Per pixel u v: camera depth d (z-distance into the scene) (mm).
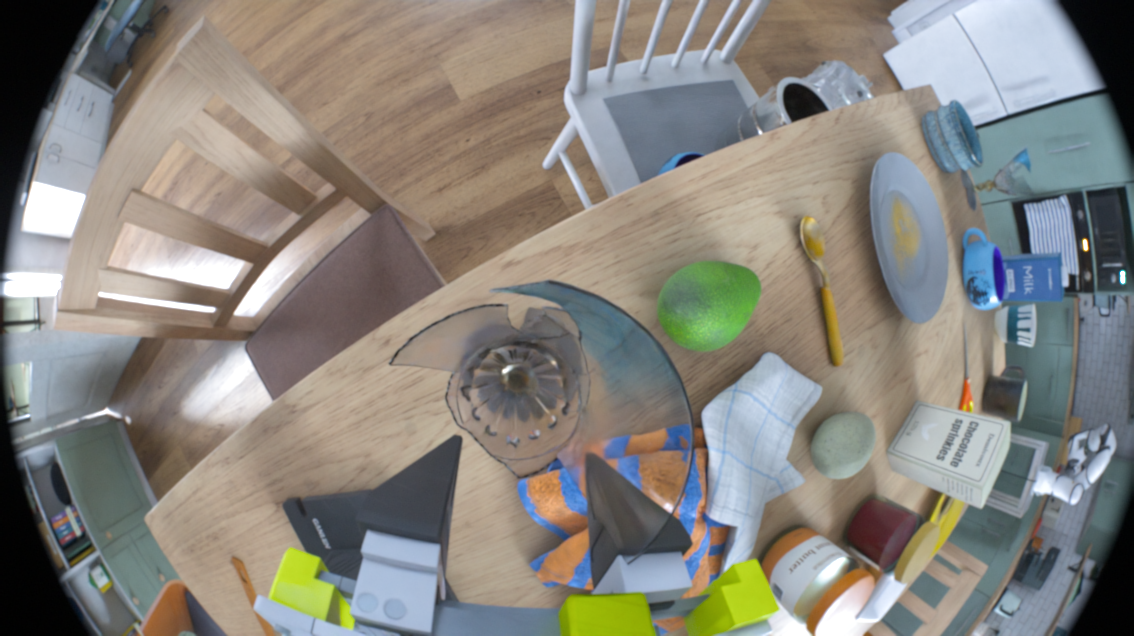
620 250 251
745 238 264
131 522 467
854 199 283
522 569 250
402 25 876
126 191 121
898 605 966
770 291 269
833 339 270
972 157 241
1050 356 745
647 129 547
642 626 71
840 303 282
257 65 780
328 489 226
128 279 175
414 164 921
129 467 611
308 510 214
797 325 275
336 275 492
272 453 217
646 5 994
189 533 193
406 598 70
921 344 309
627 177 548
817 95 382
